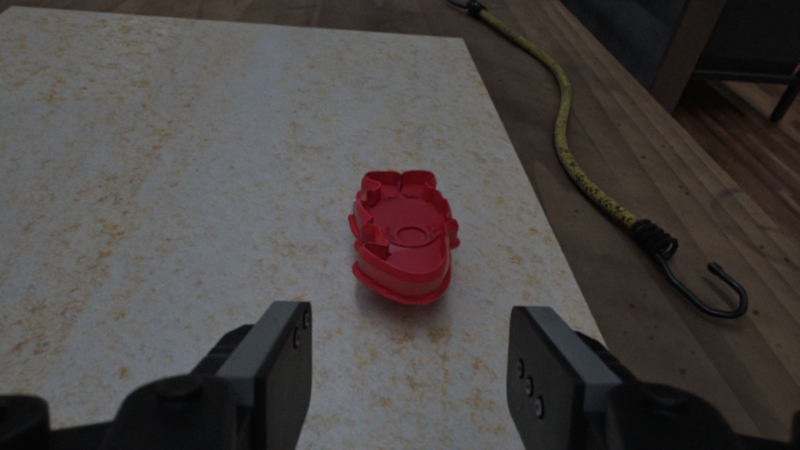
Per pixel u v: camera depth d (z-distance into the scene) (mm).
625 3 2453
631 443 52
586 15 2829
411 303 217
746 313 260
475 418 200
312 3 537
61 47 399
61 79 362
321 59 433
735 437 54
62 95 346
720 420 57
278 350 76
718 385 225
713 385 225
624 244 292
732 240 305
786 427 213
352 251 262
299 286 241
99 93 353
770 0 2136
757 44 2259
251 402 68
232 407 58
